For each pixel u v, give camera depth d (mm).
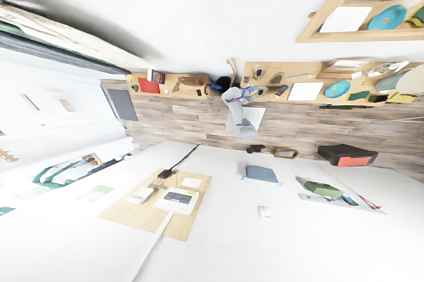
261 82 856
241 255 644
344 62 639
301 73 778
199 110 1849
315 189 1104
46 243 641
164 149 2016
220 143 2174
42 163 1408
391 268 630
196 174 1336
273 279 561
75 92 1652
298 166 1718
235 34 510
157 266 580
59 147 1616
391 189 1317
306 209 974
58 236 676
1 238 650
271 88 866
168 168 1445
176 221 792
